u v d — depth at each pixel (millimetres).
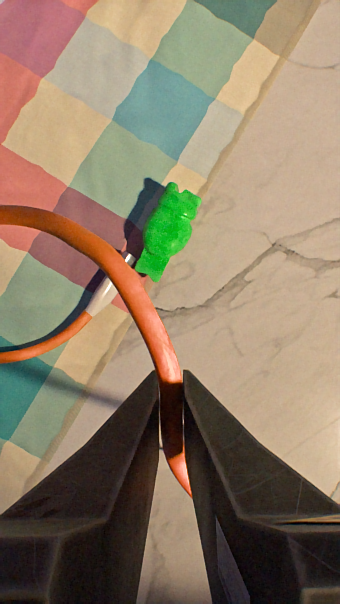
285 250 273
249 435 91
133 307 112
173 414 116
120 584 79
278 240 273
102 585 68
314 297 272
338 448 268
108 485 77
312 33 283
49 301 259
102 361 259
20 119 264
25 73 266
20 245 259
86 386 257
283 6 282
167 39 274
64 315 259
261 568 59
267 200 274
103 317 260
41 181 263
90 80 269
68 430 255
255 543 61
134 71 271
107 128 268
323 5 285
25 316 257
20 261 259
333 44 284
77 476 79
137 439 90
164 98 272
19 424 253
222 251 270
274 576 54
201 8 277
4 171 261
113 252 115
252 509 71
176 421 117
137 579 95
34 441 253
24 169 262
